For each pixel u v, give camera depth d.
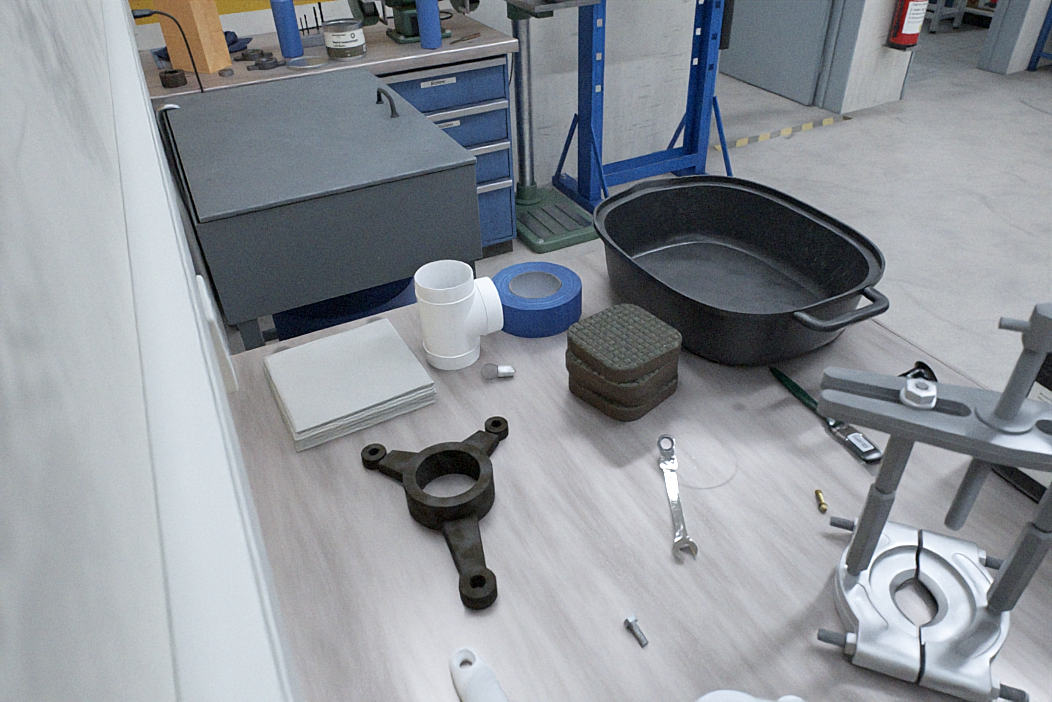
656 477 0.839
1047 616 0.680
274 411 0.955
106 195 0.563
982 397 0.566
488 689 0.617
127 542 0.283
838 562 0.736
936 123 4.178
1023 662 0.645
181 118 1.746
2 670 0.150
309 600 0.720
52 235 0.329
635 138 3.765
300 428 0.884
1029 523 0.592
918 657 0.622
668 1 3.437
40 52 0.468
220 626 0.304
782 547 0.754
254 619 0.306
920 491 0.809
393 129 1.635
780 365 1.000
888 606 0.674
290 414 0.904
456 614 0.702
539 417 0.929
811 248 1.137
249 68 2.308
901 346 1.027
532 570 0.740
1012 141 3.921
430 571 0.743
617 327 0.931
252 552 0.340
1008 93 4.565
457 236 1.564
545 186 3.636
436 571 0.743
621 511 0.799
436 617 0.700
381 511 0.810
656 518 0.790
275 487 0.845
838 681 0.636
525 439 0.897
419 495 0.774
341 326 1.113
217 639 0.299
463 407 0.950
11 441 0.196
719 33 3.197
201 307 0.573
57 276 0.312
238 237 1.349
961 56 5.263
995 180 3.525
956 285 2.770
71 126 0.497
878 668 0.630
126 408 0.368
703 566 0.738
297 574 0.745
